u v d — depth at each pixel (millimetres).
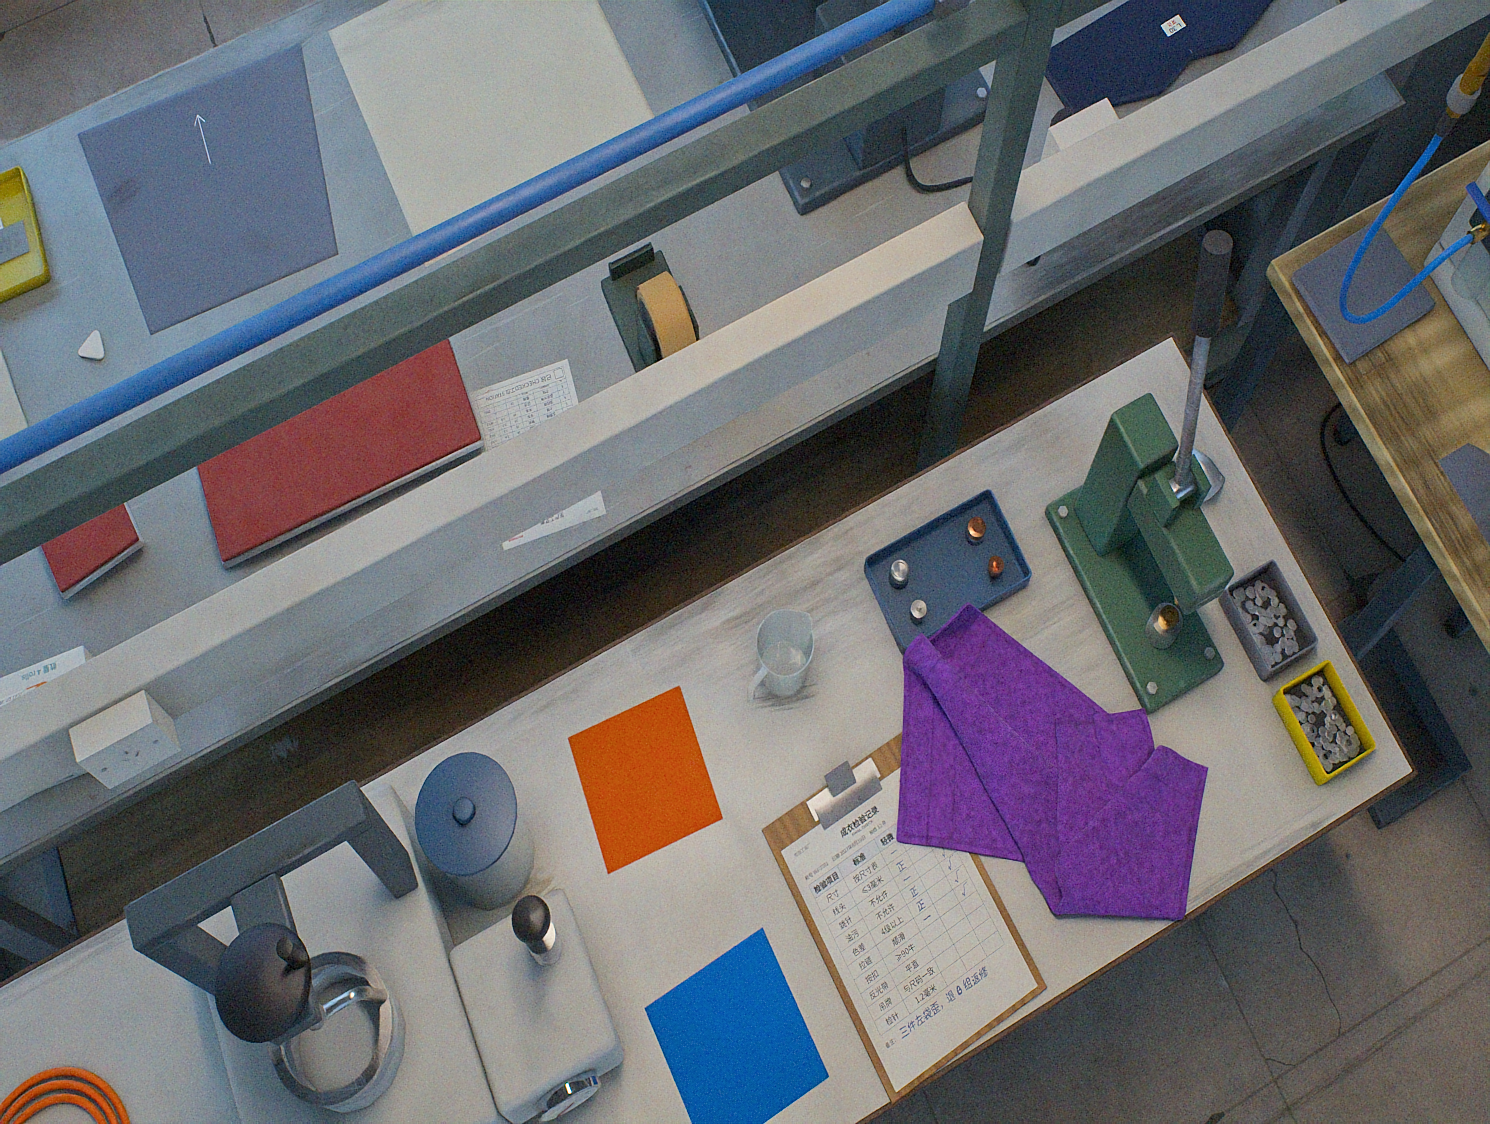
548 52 2249
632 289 2088
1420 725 2615
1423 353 2009
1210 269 1474
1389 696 2636
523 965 1677
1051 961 1801
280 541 1963
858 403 2062
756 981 1797
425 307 1354
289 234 2149
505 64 2243
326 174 2182
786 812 1862
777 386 1775
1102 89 2196
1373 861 2594
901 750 1882
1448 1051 2489
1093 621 1943
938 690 1870
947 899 1823
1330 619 1941
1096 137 1792
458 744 1898
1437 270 2026
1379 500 2817
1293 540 2792
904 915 1818
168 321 2104
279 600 1608
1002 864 1840
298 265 2131
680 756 1889
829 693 1915
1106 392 2052
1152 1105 2466
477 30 2264
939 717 1898
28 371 2081
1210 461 1967
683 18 2267
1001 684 1912
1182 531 1738
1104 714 1894
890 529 1988
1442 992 2520
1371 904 2570
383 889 1707
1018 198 1765
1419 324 2024
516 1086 1635
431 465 1990
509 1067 1641
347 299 1289
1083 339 2662
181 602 1965
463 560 1719
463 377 2070
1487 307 1958
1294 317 2052
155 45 3195
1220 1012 2514
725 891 1833
